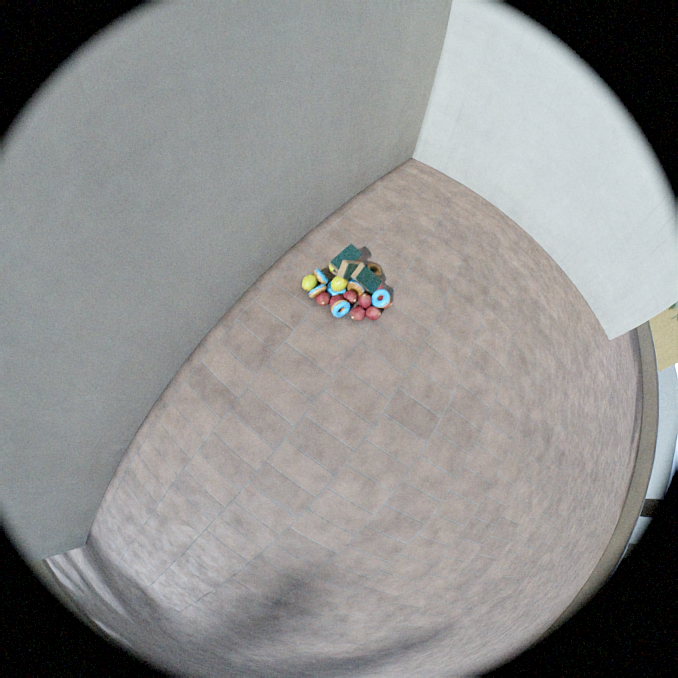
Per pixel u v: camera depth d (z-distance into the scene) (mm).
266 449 833
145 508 643
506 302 1126
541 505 612
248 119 433
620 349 1024
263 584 547
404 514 722
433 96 987
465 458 808
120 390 618
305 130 637
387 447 844
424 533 672
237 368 955
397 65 528
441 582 513
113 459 667
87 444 476
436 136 1371
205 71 198
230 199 638
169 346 803
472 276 1180
